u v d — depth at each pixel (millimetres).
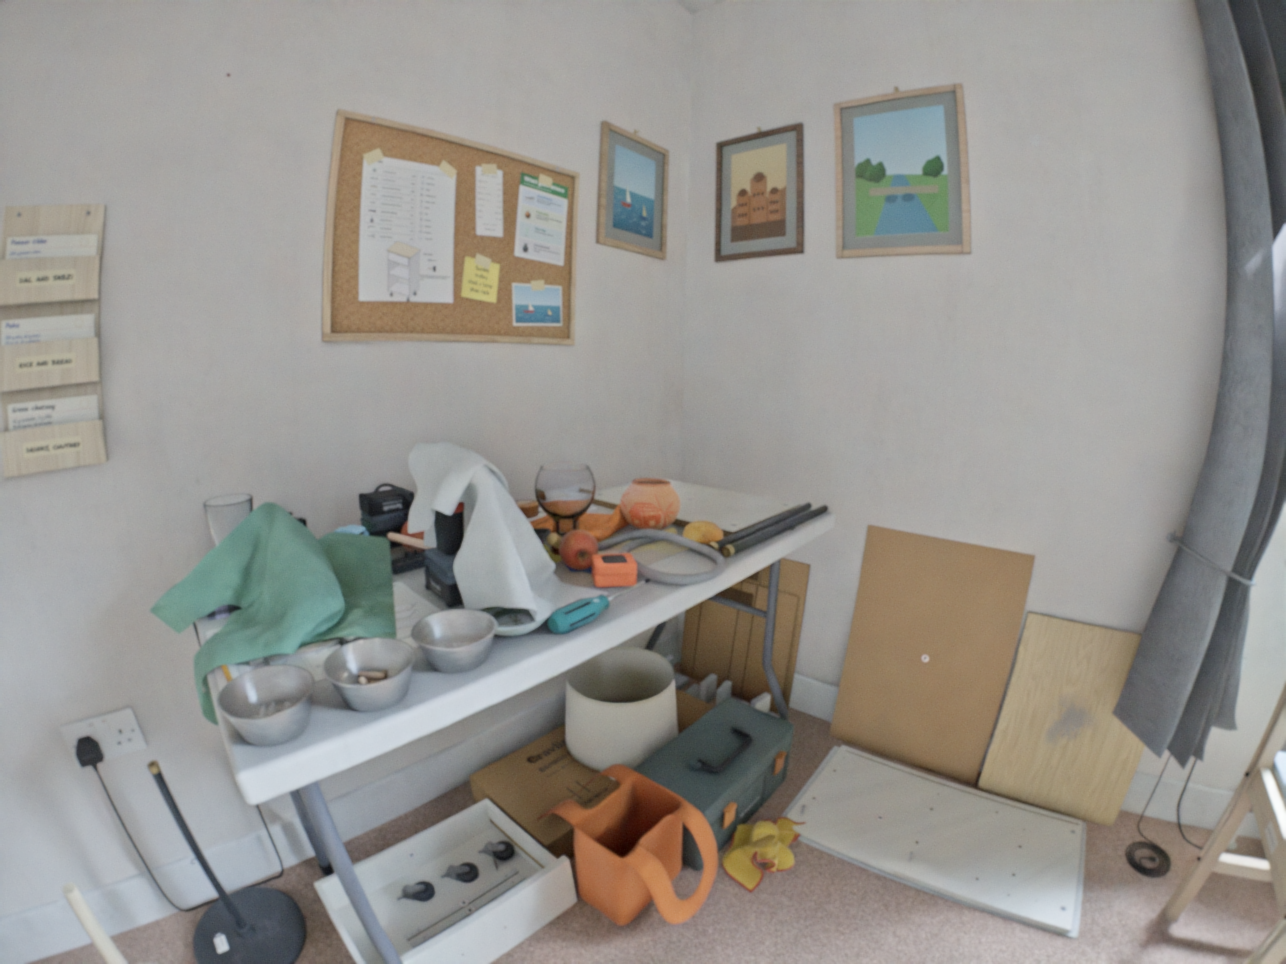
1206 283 784
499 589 590
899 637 1329
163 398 638
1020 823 992
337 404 895
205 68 552
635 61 1324
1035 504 1108
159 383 629
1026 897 781
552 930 802
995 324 1112
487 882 885
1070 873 810
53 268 435
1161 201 811
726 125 1473
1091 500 1021
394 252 923
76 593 533
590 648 638
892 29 1099
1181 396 861
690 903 809
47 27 306
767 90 1365
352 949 603
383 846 941
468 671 530
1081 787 986
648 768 1074
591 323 1377
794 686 1586
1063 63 865
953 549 1245
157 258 587
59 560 509
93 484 554
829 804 1146
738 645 1659
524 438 1263
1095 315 961
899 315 1259
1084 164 903
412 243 949
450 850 960
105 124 452
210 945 545
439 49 885
